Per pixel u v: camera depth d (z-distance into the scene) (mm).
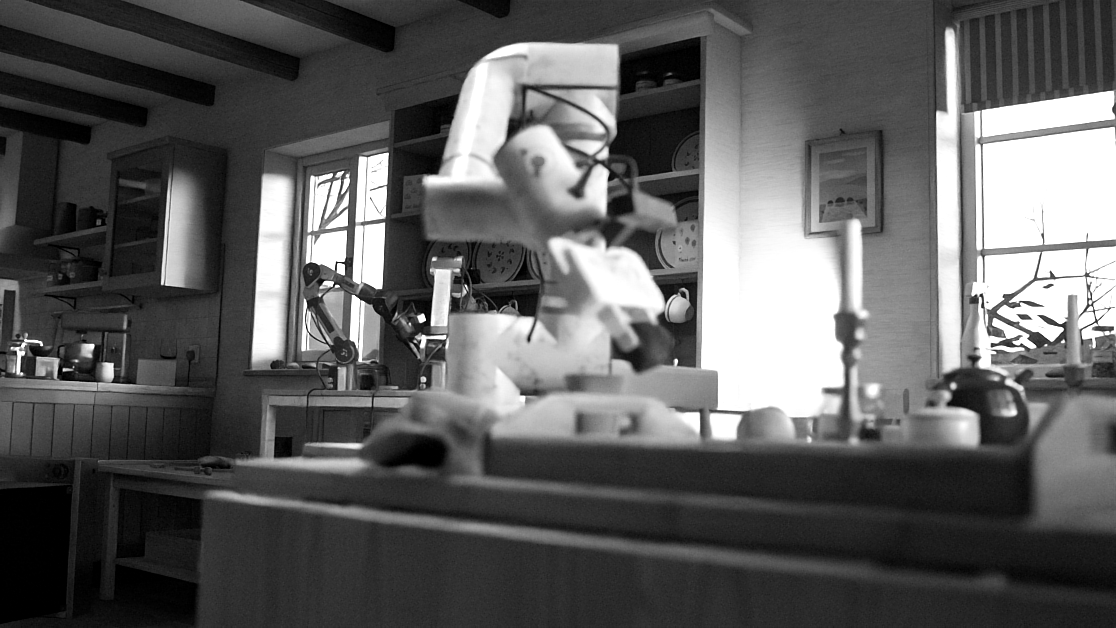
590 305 1105
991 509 600
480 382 1638
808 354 3185
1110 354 2670
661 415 1045
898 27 3096
